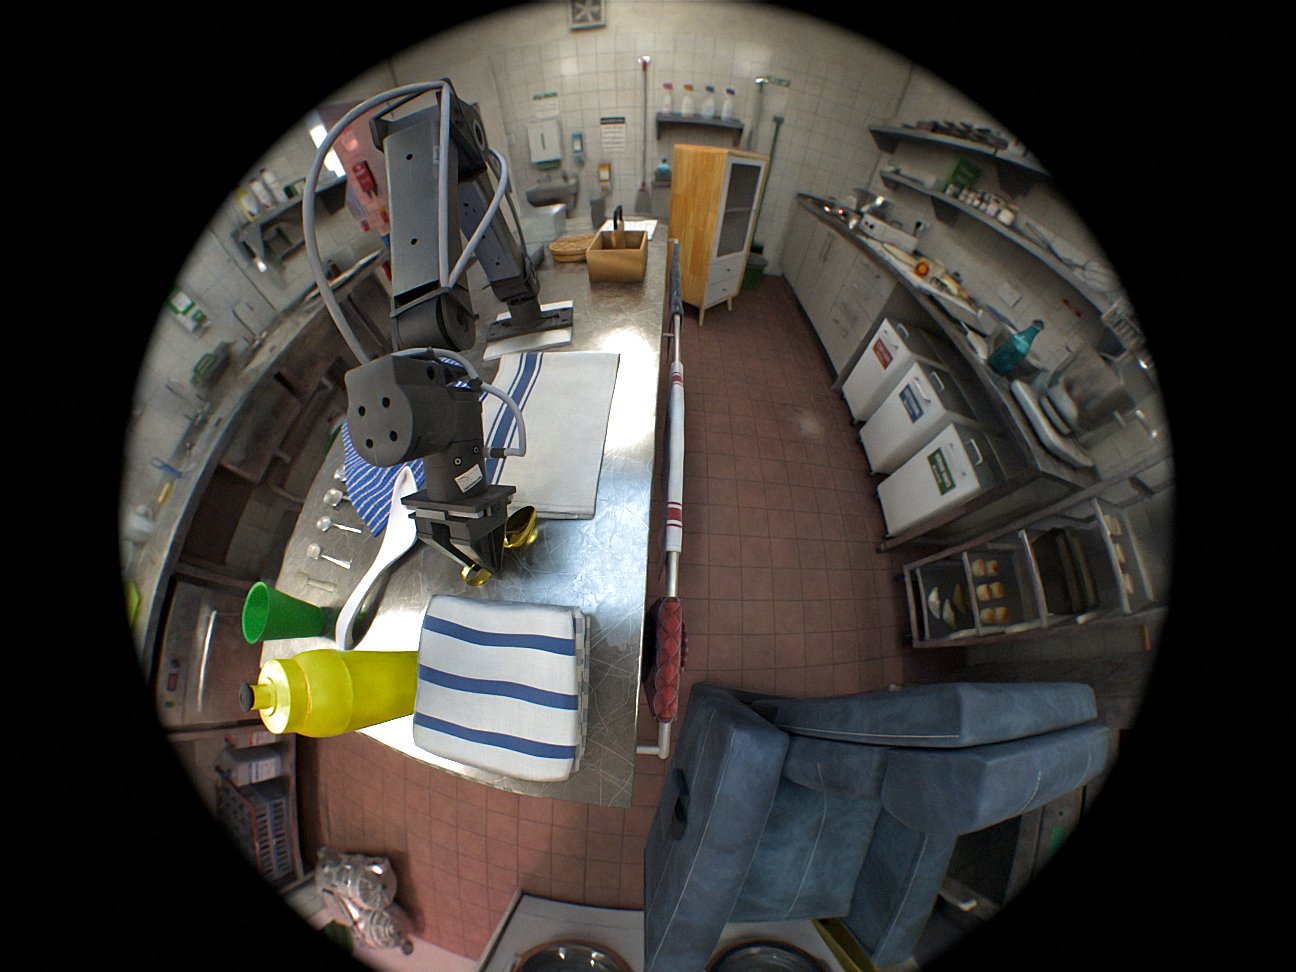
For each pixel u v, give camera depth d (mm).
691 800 520
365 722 150
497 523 278
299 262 778
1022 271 545
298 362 808
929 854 289
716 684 1053
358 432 138
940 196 676
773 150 1295
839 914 330
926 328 1100
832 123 964
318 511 355
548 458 384
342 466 382
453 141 119
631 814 835
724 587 1209
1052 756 108
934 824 145
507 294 407
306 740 777
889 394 1264
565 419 412
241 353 651
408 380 144
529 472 376
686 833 456
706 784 488
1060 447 422
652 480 380
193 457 449
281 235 572
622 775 244
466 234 261
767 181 1577
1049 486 655
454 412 191
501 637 233
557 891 658
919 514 1014
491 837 747
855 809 476
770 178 1546
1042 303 510
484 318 553
